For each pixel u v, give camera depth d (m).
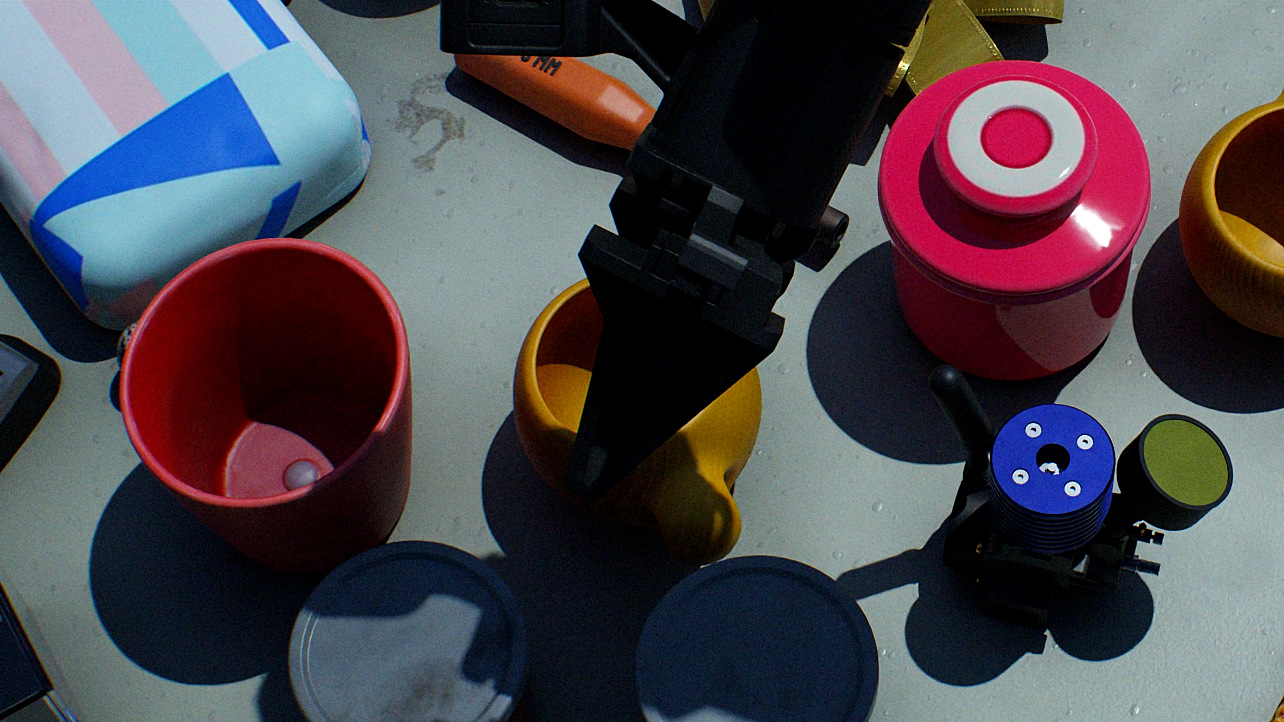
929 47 1.184
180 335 1.048
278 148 1.120
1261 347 1.146
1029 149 1.057
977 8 1.205
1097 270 1.062
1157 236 1.170
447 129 1.184
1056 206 1.050
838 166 0.851
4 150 1.116
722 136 0.833
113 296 1.102
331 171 1.140
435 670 0.987
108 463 1.102
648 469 1.040
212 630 1.069
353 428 1.106
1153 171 1.185
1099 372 1.138
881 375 1.134
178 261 1.109
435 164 1.176
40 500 1.093
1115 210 1.069
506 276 1.150
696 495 1.038
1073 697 1.069
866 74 0.840
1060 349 1.110
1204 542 1.103
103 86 1.122
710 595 1.006
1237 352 1.144
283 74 1.133
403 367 1.020
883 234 1.166
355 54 1.201
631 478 1.042
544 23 0.831
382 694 0.982
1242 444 1.124
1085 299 1.083
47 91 1.121
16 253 1.148
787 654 0.996
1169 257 1.165
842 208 1.171
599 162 1.179
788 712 0.985
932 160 1.075
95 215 1.097
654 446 0.837
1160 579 1.094
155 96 1.121
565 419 1.098
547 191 1.171
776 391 1.129
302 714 1.054
